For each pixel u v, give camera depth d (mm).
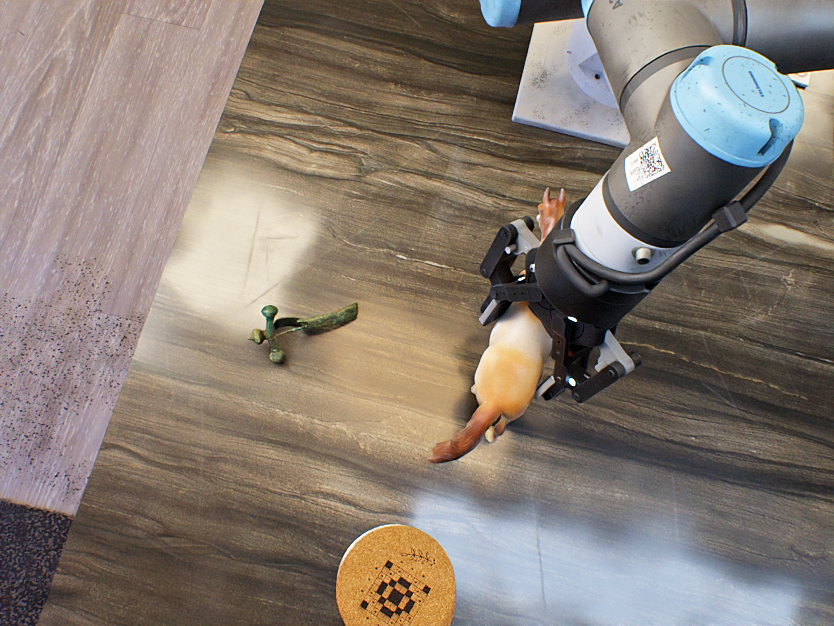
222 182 749
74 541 649
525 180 761
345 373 699
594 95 773
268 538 656
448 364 705
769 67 367
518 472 679
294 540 656
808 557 667
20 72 1659
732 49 365
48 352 1484
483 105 784
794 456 692
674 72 382
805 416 703
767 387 710
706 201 385
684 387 707
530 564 657
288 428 683
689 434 694
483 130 776
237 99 776
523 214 751
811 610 654
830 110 799
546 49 793
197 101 1653
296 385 694
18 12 1703
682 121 361
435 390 698
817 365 718
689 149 365
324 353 704
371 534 648
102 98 1647
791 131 349
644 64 394
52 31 1691
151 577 643
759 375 713
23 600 1349
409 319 716
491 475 678
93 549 647
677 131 366
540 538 664
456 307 721
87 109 1638
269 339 681
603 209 429
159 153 1614
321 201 747
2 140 1610
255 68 787
